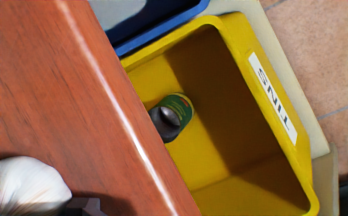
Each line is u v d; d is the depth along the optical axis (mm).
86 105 260
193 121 1046
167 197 264
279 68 965
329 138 1035
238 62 710
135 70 1053
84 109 262
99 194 274
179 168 1089
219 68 996
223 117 1023
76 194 279
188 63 1013
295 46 1003
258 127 1006
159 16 951
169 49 1012
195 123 1046
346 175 1047
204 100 1025
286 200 818
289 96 975
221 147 1044
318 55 994
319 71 1002
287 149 725
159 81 1044
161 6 944
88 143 267
